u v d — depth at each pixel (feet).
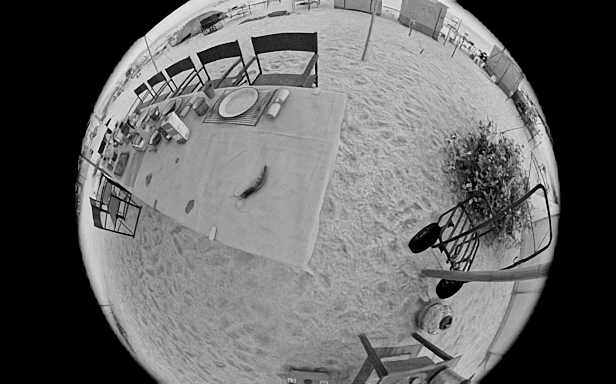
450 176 4.829
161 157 2.498
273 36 2.959
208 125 2.600
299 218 2.179
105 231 4.340
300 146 2.420
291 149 2.412
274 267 4.275
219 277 4.178
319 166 2.342
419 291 4.000
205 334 3.627
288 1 13.057
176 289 3.991
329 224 4.529
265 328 3.827
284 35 2.956
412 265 4.205
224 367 3.254
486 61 7.048
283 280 4.191
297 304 4.029
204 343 3.507
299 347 3.674
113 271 3.728
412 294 3.992
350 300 4.036
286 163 2.360
